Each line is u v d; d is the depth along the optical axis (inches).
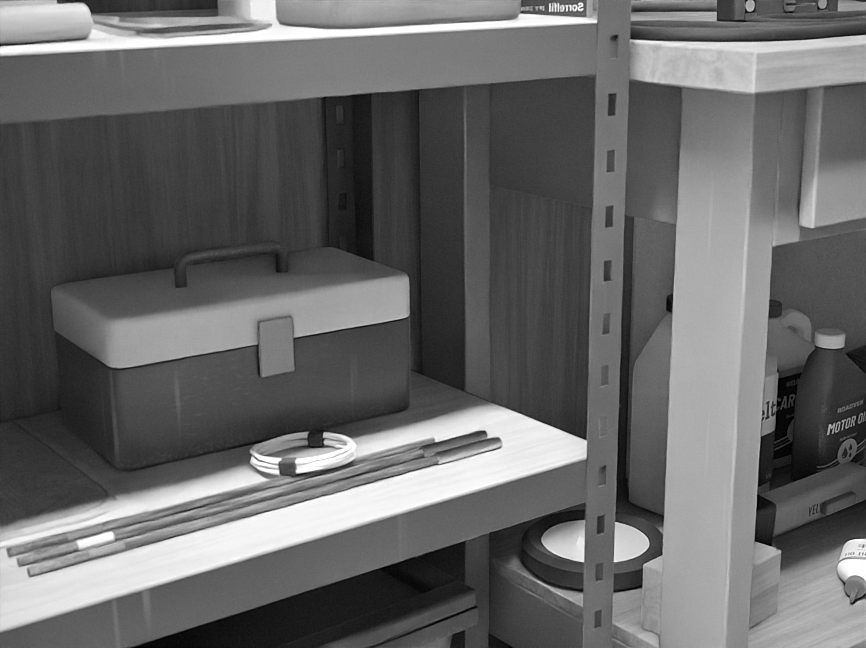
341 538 45.49
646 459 72.88
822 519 72.43
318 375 53.82
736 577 53.58
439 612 51.81
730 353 51.12
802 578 65.80
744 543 53.41
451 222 63.53
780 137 49.48
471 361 64.77
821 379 74.68
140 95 37.91
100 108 37.31
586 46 47.11
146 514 46.04
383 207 65.33
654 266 77.18
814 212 50.39
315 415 54.17
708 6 61.25
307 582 45.06
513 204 70.06
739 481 52.37
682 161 51.38
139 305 50.67
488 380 65.66
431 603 51.72
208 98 39.15
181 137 58.36
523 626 67.05
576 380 75.51
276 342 52.10
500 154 62.22
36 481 49.39
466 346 64.40
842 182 50.94
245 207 60.92
